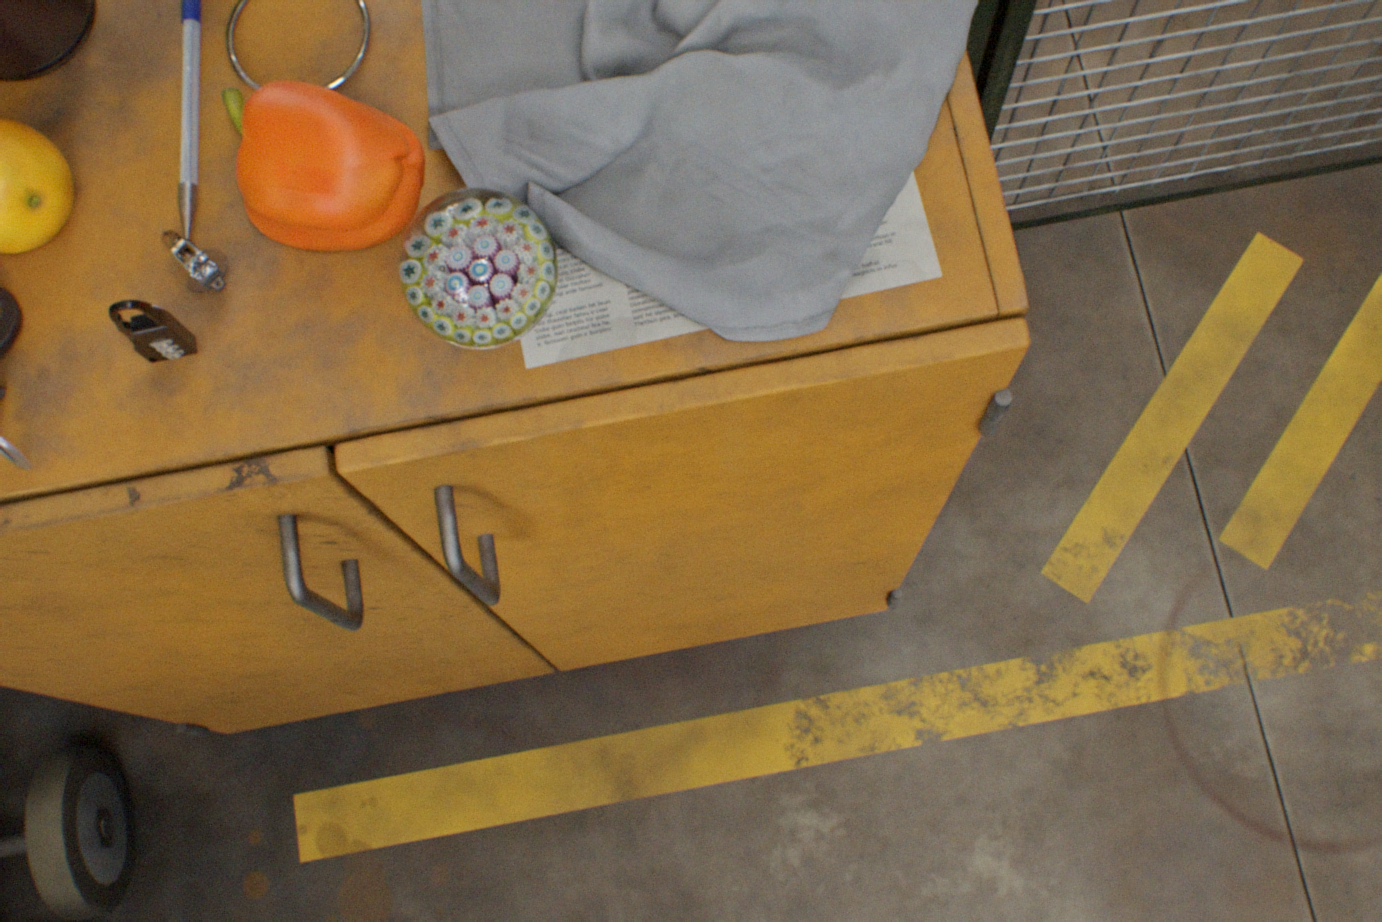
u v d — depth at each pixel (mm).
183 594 875
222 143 740
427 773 1544
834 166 719
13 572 761
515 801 1534
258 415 703
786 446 801
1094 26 1247
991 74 1274
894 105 717
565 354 706
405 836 1528
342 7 758
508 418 702
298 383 706
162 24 759
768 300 693
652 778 1536
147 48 755
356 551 851
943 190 722
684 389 703
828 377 702
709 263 699
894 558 1205
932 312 706
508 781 1540
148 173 737
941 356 703
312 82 747
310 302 717
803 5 735
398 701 1477
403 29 754
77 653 980
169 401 706
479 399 701
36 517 696
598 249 687
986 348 704
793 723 1546
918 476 931
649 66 737
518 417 702
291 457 700
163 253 726
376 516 788
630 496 845
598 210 722
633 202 723
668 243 717
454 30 751
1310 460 1601
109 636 948
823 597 1334
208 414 704
